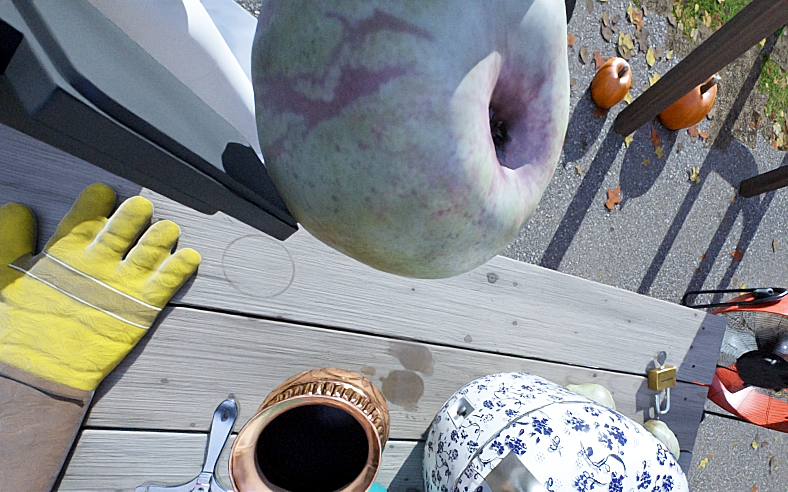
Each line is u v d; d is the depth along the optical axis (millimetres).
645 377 483
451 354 372
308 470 284
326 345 325
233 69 315
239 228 286
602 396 378
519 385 291
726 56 901
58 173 243
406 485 378
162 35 241
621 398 472
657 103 1113
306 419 313
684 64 994
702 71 960
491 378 329
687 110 1252
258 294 299
